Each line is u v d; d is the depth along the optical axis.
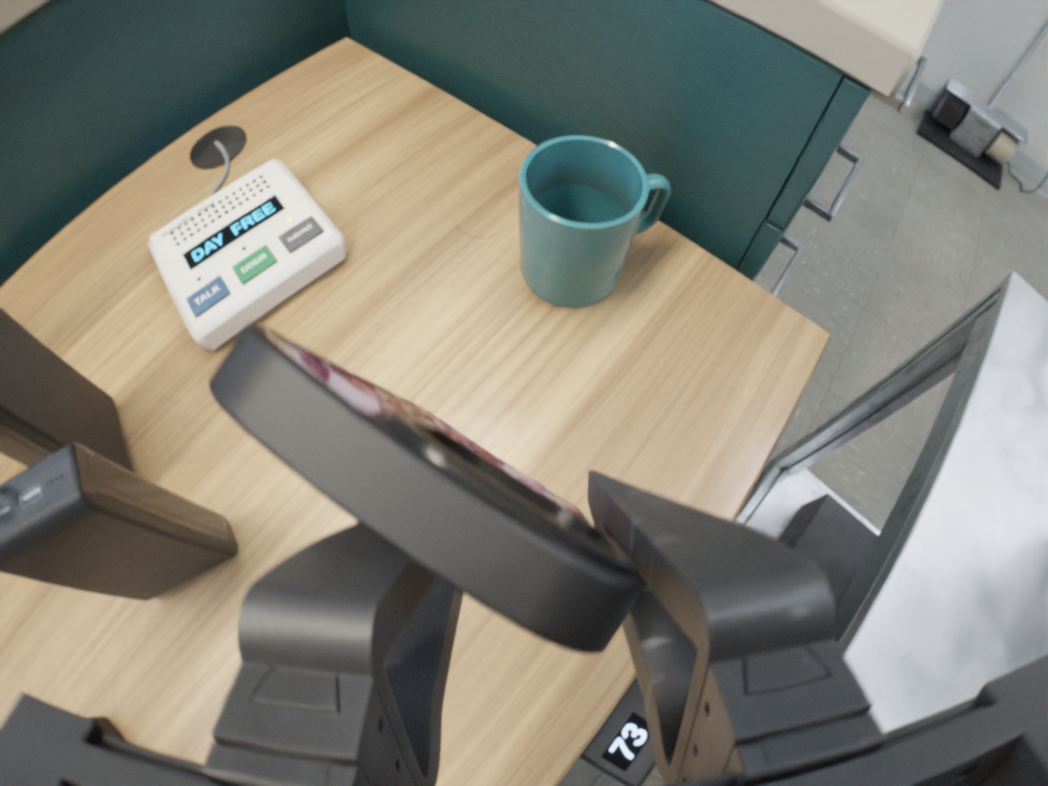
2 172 0.284
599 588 0.063
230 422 0.303
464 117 0.484
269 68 0.500
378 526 0.061
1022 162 1.921
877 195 1.668
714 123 0.379
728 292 0.423
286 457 0.061
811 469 1.127
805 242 1.487
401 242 0.399
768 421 0.369
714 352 0.392
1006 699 0.051
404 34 0.511
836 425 0.784
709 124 0.382
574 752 0.241
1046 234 1.783
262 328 0.072
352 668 0.055
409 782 0.062
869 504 1.100
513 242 0.415
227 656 0.230
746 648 0.063
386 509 0.061
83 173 0.365
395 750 0.059
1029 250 1.700
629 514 0.101
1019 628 0.291
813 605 0.066
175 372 0.311
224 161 0.412
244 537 0.269
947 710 0.054
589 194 0.394
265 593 0.058
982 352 0.430
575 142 0.353
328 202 0.408
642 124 0.420
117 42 0.331
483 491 0.065
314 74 0.492
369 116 0.468
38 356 0.204
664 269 0.425
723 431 0.360
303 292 0.362
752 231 0.429
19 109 0.275
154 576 0.209
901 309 1.419
